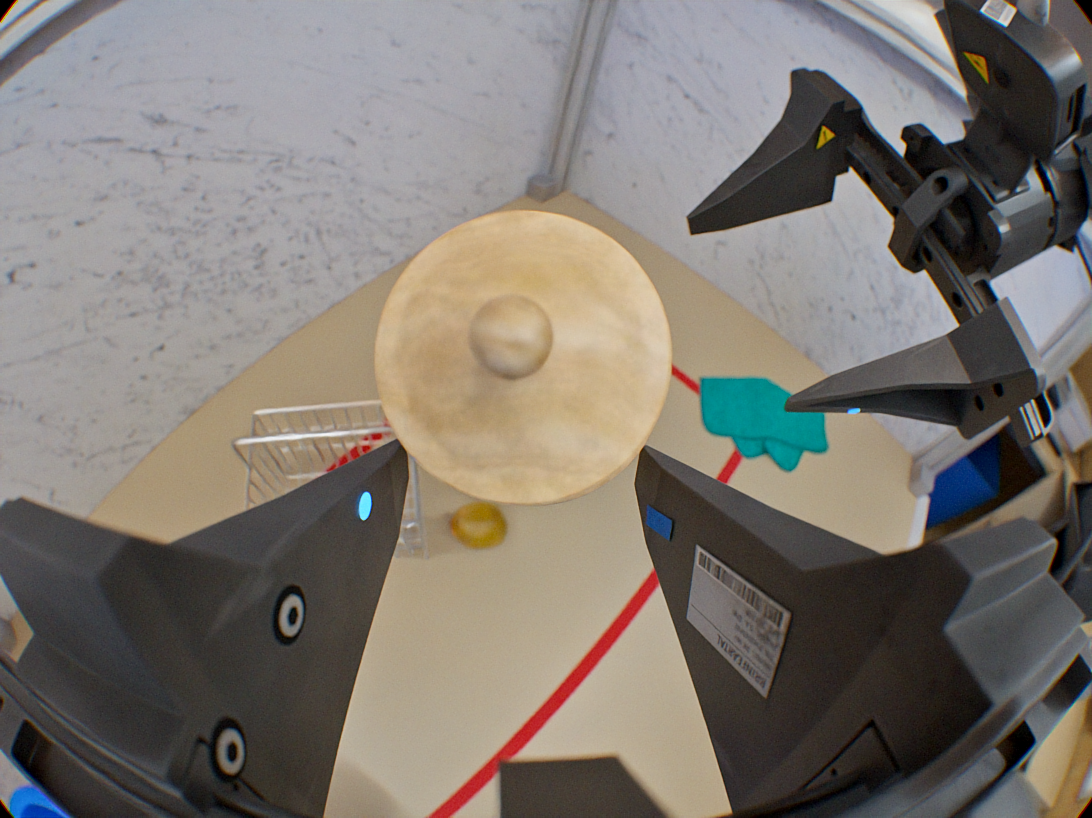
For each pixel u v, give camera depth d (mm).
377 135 466
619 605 474
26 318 210
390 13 342
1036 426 88
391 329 70
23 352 220
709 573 71
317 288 563
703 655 71
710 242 721
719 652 67
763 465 596
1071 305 307
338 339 583
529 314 53
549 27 521
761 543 59
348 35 330
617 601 476
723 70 506
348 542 68
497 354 53
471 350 56
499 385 61
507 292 62
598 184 789
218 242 386
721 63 500
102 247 262
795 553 55
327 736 56
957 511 1181
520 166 738
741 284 732
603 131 705
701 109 573
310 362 559
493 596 458
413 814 322
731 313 740
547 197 806
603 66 614
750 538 62
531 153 733
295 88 334
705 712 68
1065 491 653
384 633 418
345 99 392
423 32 393
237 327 483
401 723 373
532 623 450
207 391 495
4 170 114
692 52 513
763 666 55
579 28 550
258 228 421
